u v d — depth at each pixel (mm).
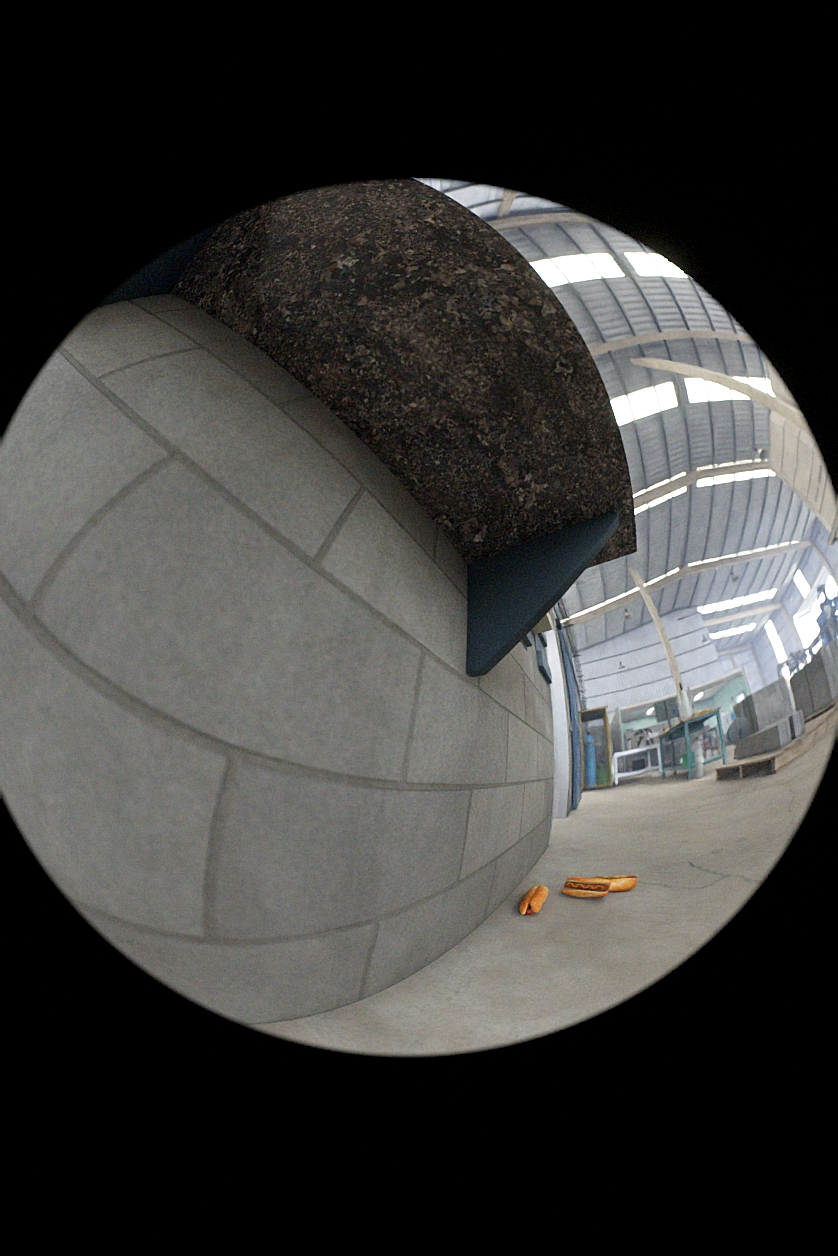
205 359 142
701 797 593
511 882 409
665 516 6418
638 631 12117
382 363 268
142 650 107
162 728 104
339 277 118
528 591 461
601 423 268
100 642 80
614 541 463
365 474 380
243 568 188
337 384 302
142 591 113
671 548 7509
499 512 488
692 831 299
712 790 581
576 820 1222
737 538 4683
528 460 378
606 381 3530
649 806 982
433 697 359
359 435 389
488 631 476
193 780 107
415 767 286
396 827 228
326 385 303
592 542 407
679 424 3387
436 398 315
